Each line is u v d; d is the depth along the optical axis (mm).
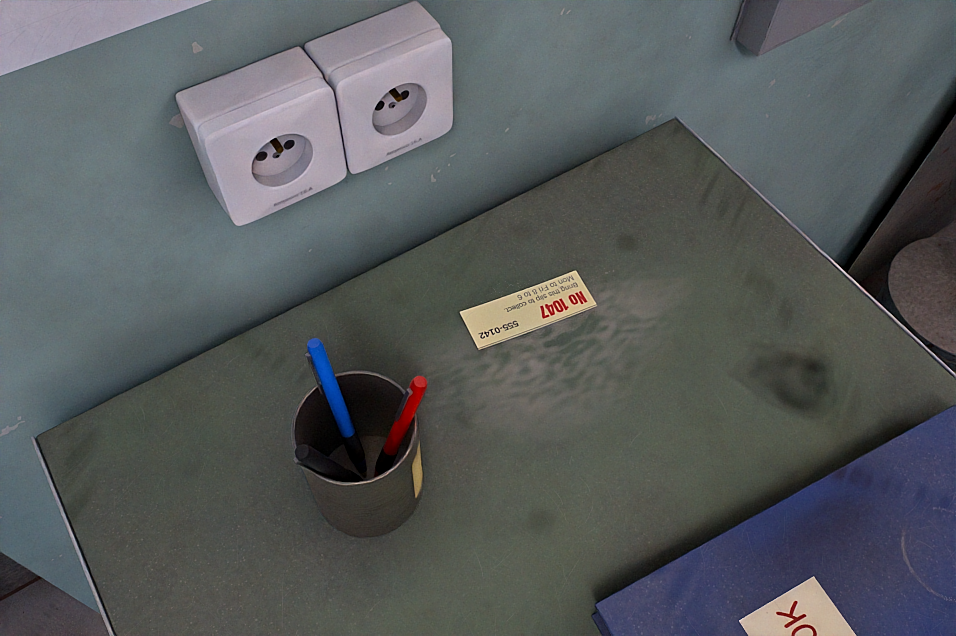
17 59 422
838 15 821
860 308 673
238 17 477
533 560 556
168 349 663
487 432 605
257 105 484
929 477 568
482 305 664
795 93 978
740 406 622
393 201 688
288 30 503
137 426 601
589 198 729
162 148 515
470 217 773
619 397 624
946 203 1708
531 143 741
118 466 584
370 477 579
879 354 650
